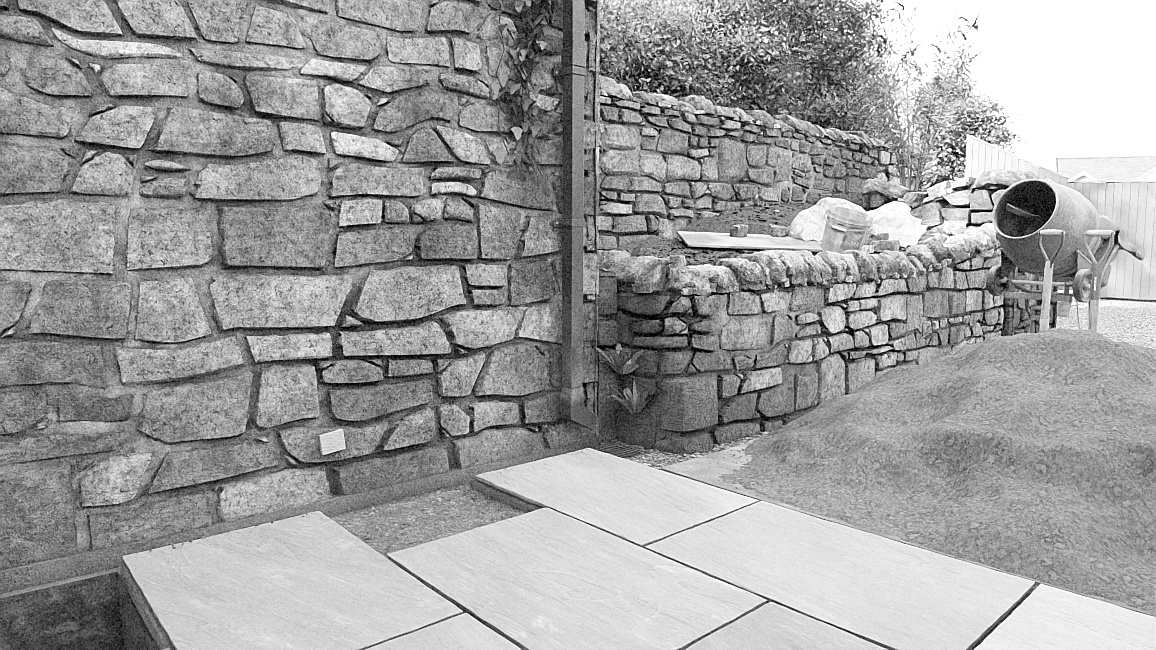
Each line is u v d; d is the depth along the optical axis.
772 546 2.218
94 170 2.026
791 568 2.061
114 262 2.099
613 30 5.883
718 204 6.399
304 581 1.963
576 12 3.002
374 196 2.634
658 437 3.364
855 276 4.254
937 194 6.467
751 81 7.280
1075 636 1.669
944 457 2.634
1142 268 11.922
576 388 3.187
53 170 1.967
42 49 1.929
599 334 3.406
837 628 1.735
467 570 2.053
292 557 2.111
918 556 2.136
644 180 5.782
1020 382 2.899
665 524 2.395
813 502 2.593
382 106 2.616
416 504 2.712
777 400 3.739
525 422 3.154
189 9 2.167
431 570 2.047
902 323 4.767
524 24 2.911
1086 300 4.671
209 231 2.257
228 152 2.262
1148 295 11.885
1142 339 7.076
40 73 1.918
